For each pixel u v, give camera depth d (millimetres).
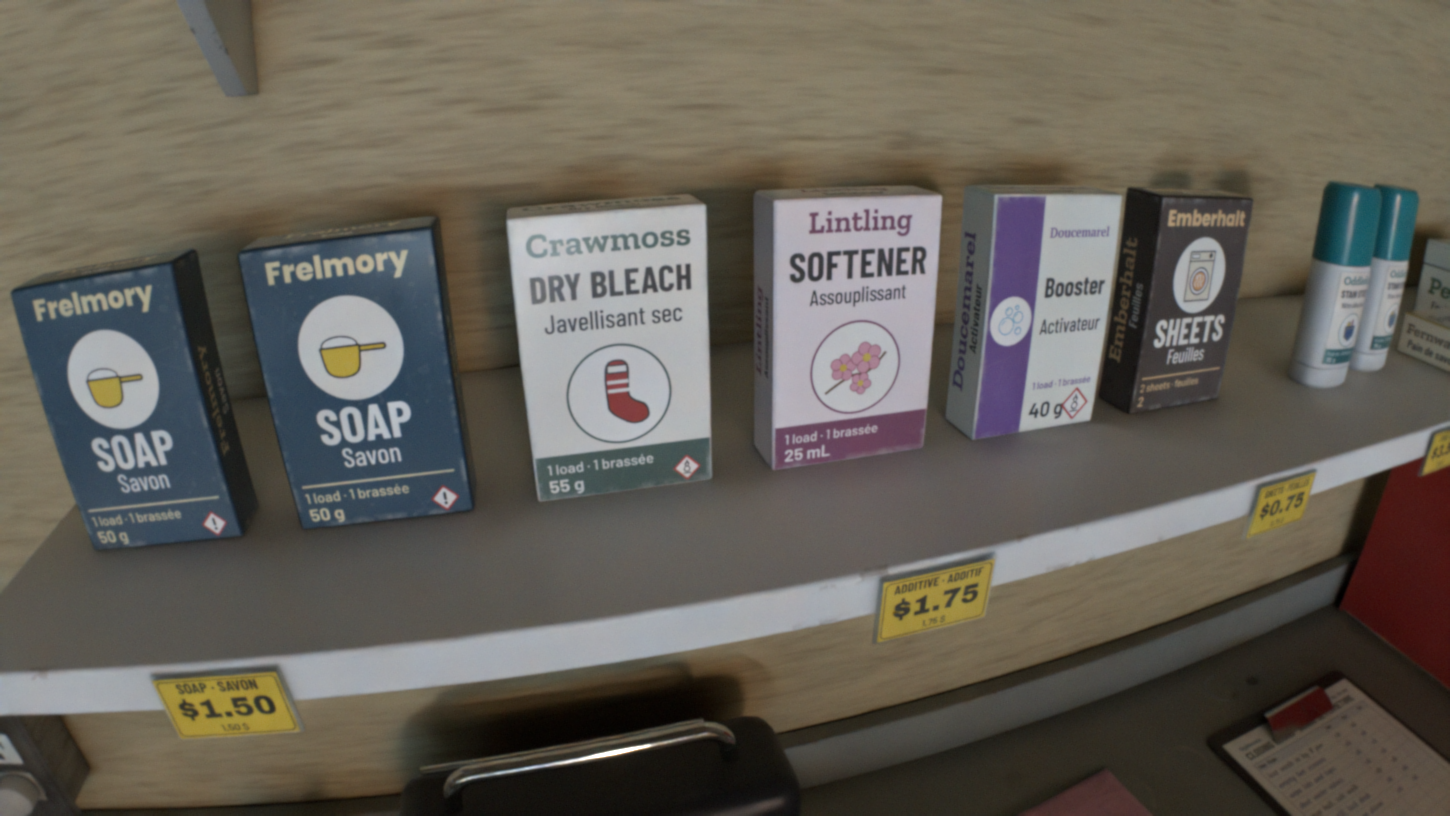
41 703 195
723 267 452
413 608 237
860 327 304
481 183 400
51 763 421
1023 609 631
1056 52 448
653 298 279
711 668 566
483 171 398
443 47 368
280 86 353
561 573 256
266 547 267
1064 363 337
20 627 211
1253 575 723
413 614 234
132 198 351
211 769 497
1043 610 639
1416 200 366
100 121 331
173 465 255
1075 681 663
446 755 540
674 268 277
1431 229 613
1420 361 426
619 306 277
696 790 449
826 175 445
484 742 544
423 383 270
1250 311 530
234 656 210
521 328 271
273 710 214
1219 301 349
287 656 212
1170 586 681
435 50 368
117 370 237
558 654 234
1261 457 312
